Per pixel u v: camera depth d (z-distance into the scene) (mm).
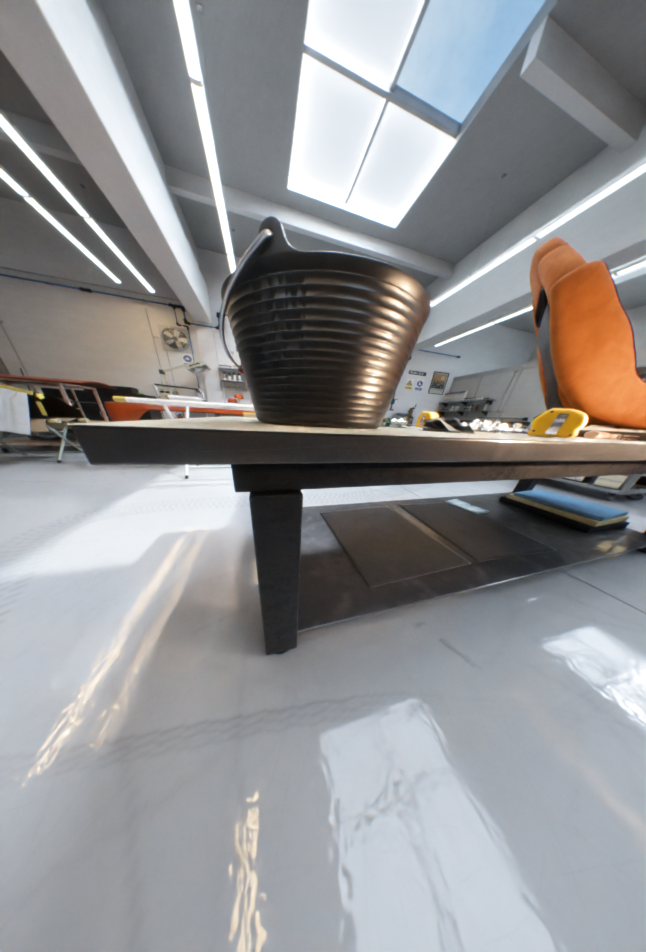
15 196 2908
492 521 1132
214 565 850
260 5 1455
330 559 762
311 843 306
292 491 321
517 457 319
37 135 2150
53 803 326
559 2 1388
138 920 254
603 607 751
